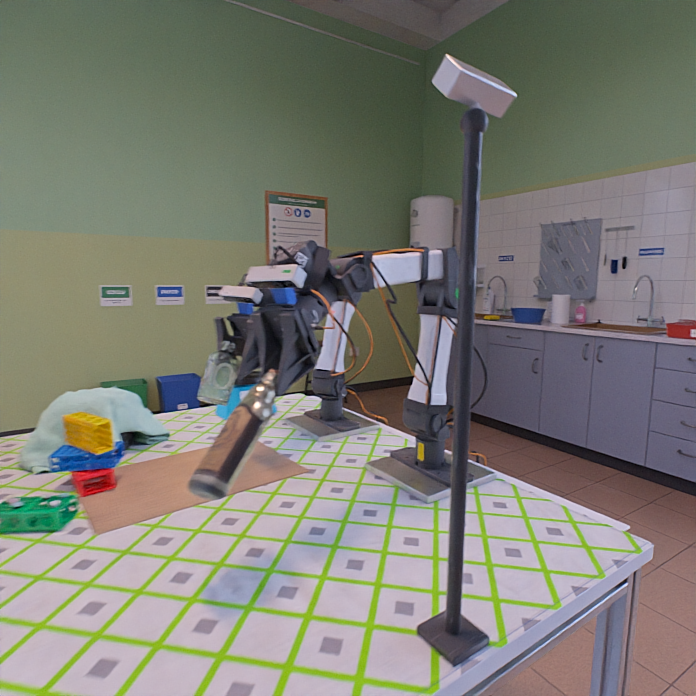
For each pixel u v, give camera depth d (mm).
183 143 3725
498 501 878
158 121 3608
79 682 479
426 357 943
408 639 539
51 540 738
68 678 483
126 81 3460
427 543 736
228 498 884
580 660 1462
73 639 536
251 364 961
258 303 946
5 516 752
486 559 695
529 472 2902
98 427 930
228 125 3897
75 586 628
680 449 2582
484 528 782
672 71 3021
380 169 4767
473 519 811
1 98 3085
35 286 3311
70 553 704
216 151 3870
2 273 3201
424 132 4998
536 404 3343
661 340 2606
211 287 3979
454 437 501
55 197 3311
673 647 1517
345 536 755
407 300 5170
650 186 3174
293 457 1090
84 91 3327
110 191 3491
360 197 4679
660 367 2639
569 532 771
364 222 4741
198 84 3731
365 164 4663
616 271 3387
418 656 514
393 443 1188
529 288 4033
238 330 999
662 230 3131
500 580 646
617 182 3355
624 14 3240
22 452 1015
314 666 500
